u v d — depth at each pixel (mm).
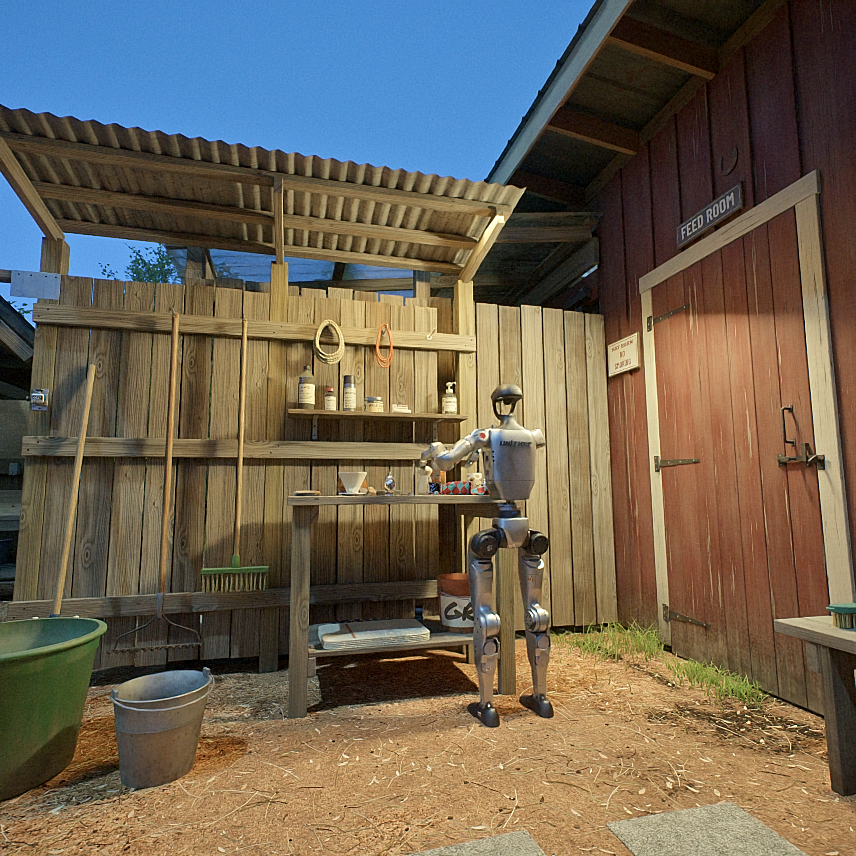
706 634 2662
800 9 2279
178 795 1578
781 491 2276
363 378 2951
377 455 2884
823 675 1619
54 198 2476
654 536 3048
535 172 3932
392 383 2990
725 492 2564
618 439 3434
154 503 2616
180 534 2630
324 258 3014
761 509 2369
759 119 2458
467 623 2430
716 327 2642
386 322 3021
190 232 2823
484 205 2674
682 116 2945
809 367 2167
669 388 2956
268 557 2721
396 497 2278
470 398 3099
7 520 4542
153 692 1845
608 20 2547
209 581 2533
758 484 2386
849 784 1568
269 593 2667
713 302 2665
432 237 2881
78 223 2680
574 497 3388
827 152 2142
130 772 1623
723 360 2594
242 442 2649
